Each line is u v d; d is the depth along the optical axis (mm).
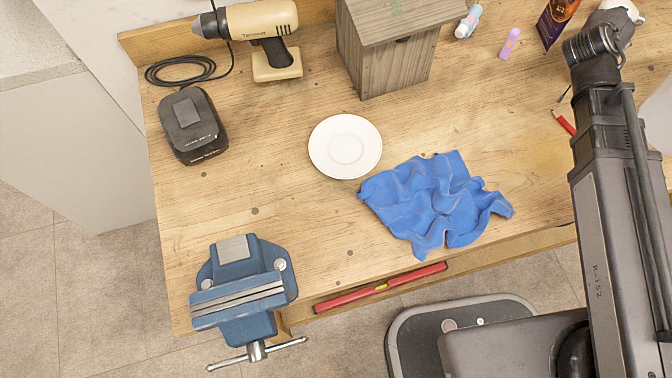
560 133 908
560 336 699
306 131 923
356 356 1594
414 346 1365
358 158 887
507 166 880
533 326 707
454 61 984
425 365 1344
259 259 747
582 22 1018
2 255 1771
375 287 1444
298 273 808
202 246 832
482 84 958
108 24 912
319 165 872
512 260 1572
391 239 829
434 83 962
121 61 1008
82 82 1060
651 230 577
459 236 812
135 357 1610
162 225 850
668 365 535
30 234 1803
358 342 1613
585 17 1024
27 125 1136
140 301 1688
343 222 844
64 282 1723
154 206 1717
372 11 737
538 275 1692
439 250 819
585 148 697
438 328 1384
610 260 597
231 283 680
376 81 900
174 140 862
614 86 711
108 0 864
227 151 909
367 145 893
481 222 802
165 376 1583
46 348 1629
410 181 837
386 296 1488
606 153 647
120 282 1718
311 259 817
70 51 1007
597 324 617
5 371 1602
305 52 1003
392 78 910
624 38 840
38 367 1604
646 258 585
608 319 591
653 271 579
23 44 1018
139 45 944
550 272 1695
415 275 1432
